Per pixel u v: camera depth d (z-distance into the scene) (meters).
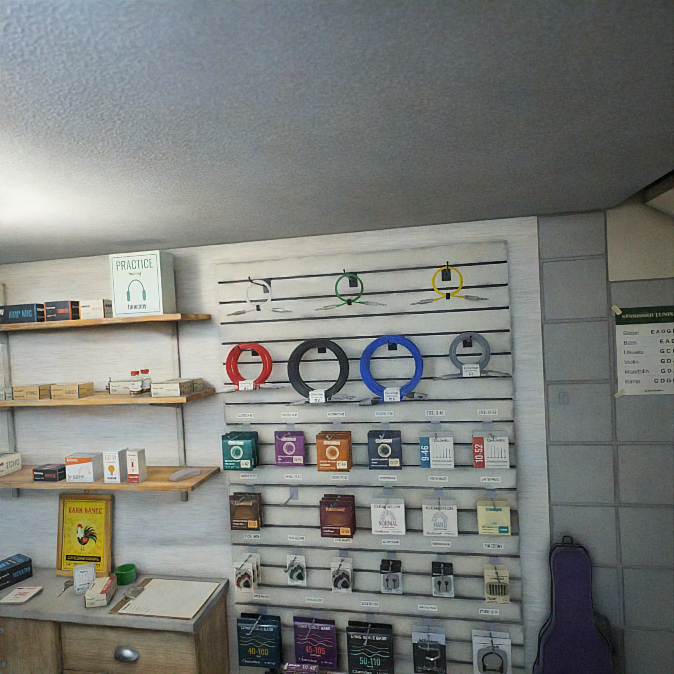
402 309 1.640
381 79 0.634
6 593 1.800
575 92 0.701
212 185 1.057
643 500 1.528
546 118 0.789
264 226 1.508
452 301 1.606
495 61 0.604
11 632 1.721
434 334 1.638
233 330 1.766
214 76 0.605
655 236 1.495
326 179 1.056
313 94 0.666
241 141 0.819
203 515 1.839
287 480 1.745
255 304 1.746
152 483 1.637
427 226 1.632
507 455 1.532
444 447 1.569
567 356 1.558
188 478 1.672
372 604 1.697
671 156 1.021
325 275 1.707
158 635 1.616
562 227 1.548
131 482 1.650
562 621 1.524
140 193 1.088
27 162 0.864
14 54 0.537
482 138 0.862
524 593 1.612
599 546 1.560
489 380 1.591
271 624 1.718
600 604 1.566
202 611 1.618
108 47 0.533
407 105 0.715
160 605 1.660
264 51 0.556
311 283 1.701
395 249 1.638
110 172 0.939
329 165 0.965
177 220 1.367
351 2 0.480
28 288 1.960
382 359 1.664
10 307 1.733
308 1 0.475
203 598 1.690
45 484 1.700
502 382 1.583
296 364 1.680
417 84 0.653
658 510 1.521
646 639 1.541
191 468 1.713
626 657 1.555
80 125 0.725
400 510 1.606
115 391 1.761
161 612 1.618
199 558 1.849
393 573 1.619
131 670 1.641
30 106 0.658
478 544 1.617
